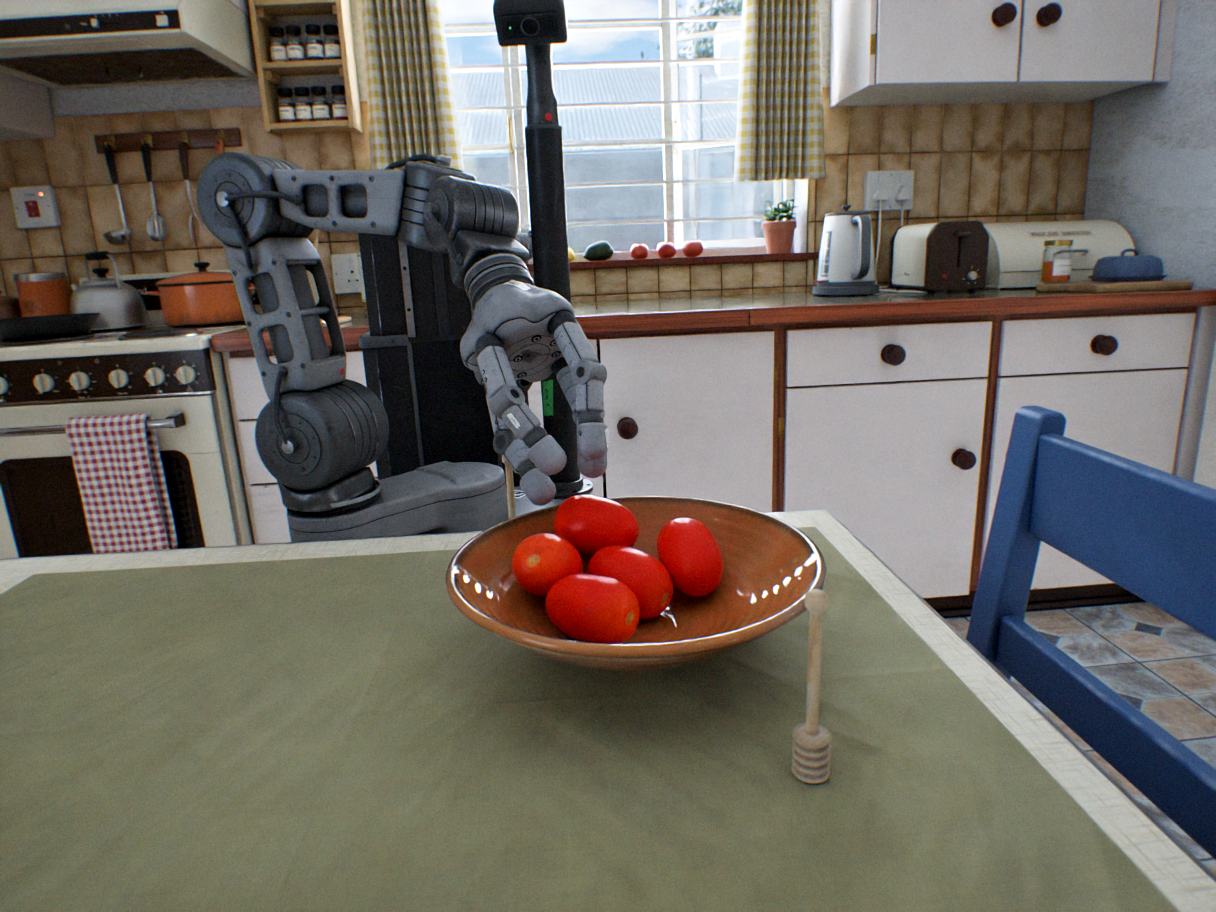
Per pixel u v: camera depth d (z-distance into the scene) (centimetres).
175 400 168.1
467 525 94.0
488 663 53.1
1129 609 207.8
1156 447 195.1
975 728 43.5
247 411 176.9
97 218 216.2
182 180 215.5
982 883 32.7
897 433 189.2
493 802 39.3
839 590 62.1
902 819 36.8
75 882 34.6
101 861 35.9
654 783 40.2
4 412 166.1
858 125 224.2
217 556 75.6
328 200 74.8
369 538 78.9
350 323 183.5
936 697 46.7
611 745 43.6
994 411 190.9
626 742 43.8
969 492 194.6
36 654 56.6
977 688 47.5
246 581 68.9
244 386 175.4
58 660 55.6
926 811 37.2
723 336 180.1
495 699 48.7
